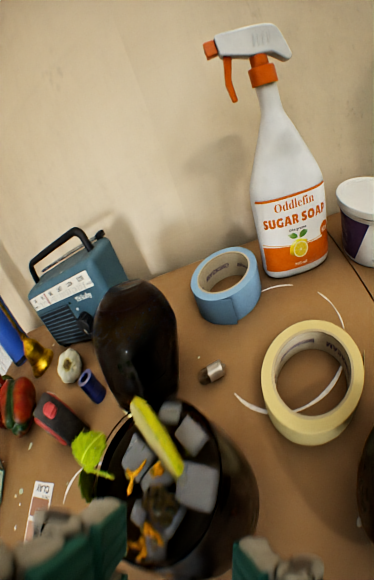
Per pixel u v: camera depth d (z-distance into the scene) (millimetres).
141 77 286
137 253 460
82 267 298
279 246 274
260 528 126
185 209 405
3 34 194
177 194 391
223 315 282
